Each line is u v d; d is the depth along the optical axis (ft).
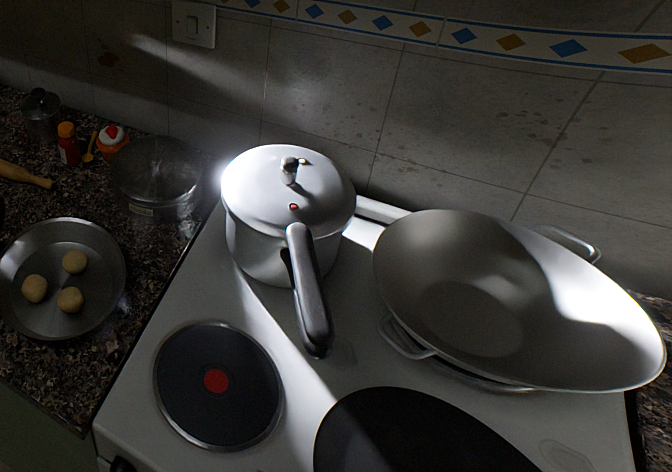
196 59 3.721
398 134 3.203
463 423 2.609
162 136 4.006
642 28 2.428
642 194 2.766
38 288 3.419
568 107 2.682
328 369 2.900
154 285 3.418
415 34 2.846
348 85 3.208
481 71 2.775
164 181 3.695
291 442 2.694
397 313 2.888
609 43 2.489
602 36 2.485
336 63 3.175
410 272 3.097
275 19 3.236
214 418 2.798
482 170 3.049
